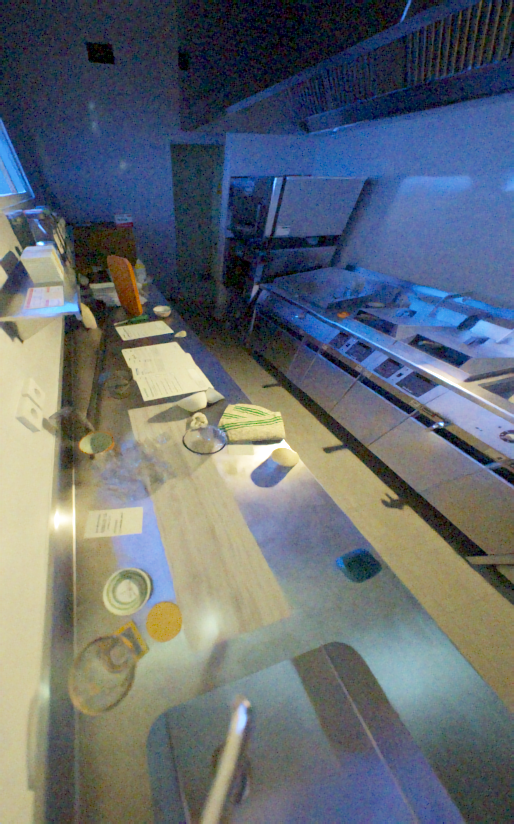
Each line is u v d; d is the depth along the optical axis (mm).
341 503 1503
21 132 2307
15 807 286
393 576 551
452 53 1081
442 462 1237
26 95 2151
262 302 2246
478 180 1374
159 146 2610
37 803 302
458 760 375
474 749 382
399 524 1409
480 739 389
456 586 1192
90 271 2370
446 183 1495
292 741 519
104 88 2223
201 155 3640
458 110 1362
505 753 379
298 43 865
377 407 1484
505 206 1315
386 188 1787
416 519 1430
